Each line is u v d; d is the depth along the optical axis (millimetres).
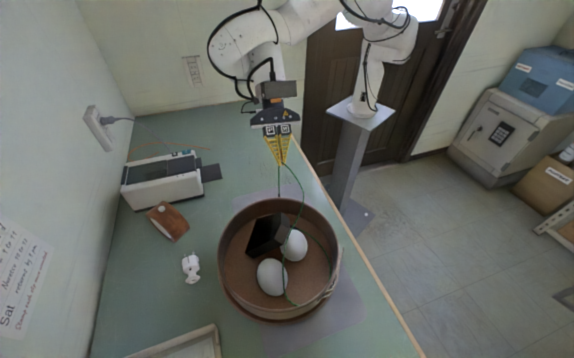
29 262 380
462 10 1258
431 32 1314
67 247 473
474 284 1317
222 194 723
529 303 1251
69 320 436
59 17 642
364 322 488
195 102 1094
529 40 1526
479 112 1712
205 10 875
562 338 1143
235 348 456
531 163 1736
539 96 1440
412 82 1519
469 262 1405
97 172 648
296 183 751
